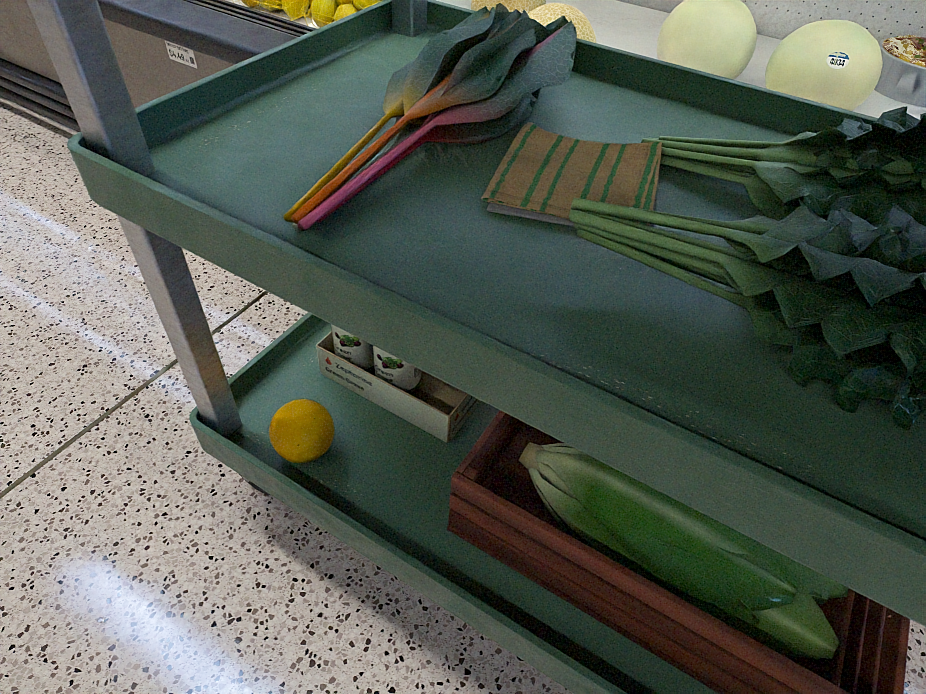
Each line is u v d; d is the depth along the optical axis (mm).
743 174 514
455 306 409
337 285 385
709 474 310
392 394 751
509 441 730
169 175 500
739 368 382
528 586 635
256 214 469
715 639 521
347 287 380
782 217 481
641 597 543
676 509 573
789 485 290
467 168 530
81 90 432
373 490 703
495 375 355
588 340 393
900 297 330
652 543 562
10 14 1370
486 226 473
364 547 656
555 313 409
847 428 354
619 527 571
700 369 380
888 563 283
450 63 552
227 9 1199
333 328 749
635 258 403
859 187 443
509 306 411
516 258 447
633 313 413
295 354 841
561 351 385
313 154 534
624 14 1378
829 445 345
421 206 487
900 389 341
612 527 573
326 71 651
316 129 564
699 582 547
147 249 531
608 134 585
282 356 833
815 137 473
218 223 415
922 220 416
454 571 642
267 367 815
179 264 565
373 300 374
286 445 676
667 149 532
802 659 591
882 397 348
